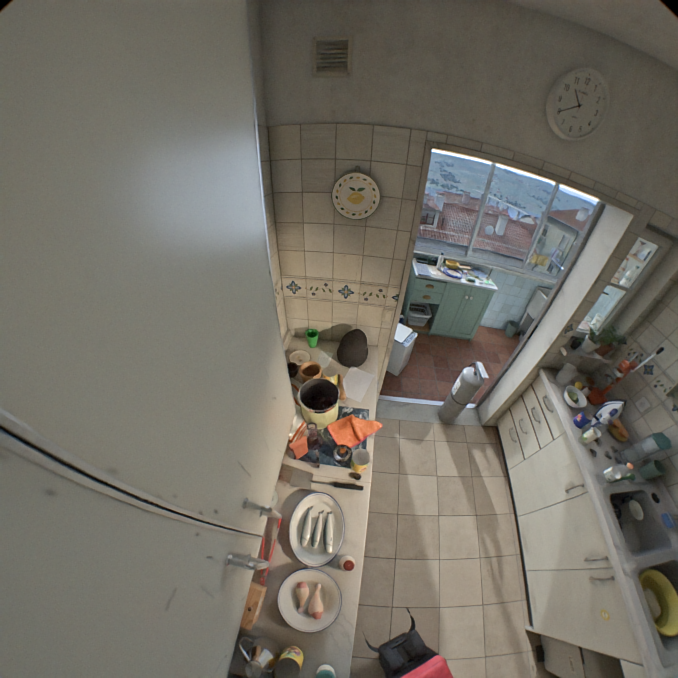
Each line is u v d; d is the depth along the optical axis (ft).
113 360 0.329
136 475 0.378
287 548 2.434
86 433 0.274
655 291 2.787
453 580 3.875
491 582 3.715
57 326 0.223
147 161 0.303
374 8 1.376
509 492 5.249
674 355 2.513
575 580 2.377
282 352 1.370
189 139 0.379
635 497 2.545
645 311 3.069
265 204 3.030
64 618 0.171
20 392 0.176
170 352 0.483
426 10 1.315
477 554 4.229
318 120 2.396
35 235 0.171
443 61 1.670
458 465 5.964
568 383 4.354
